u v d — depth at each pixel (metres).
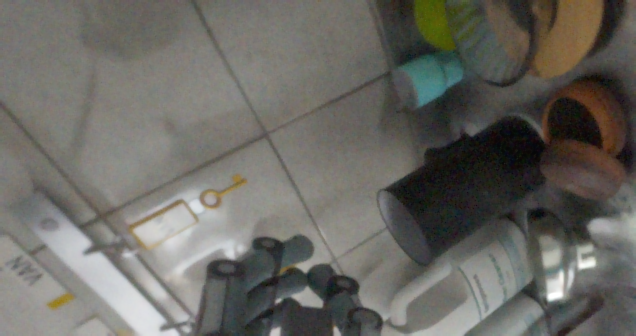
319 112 0.596
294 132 0.588
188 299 0.595
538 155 0.546
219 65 0.510
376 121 0.648
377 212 0.710
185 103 0.506
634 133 0.448
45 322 0.512
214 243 0.586
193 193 0.548
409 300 0.665
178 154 0.522
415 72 0.561
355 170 0.660
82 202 0.487
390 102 0.649
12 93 0.423
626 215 0.520
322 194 0.645
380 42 0.605
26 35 0.413
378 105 0.640
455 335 0.699
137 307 0.538
